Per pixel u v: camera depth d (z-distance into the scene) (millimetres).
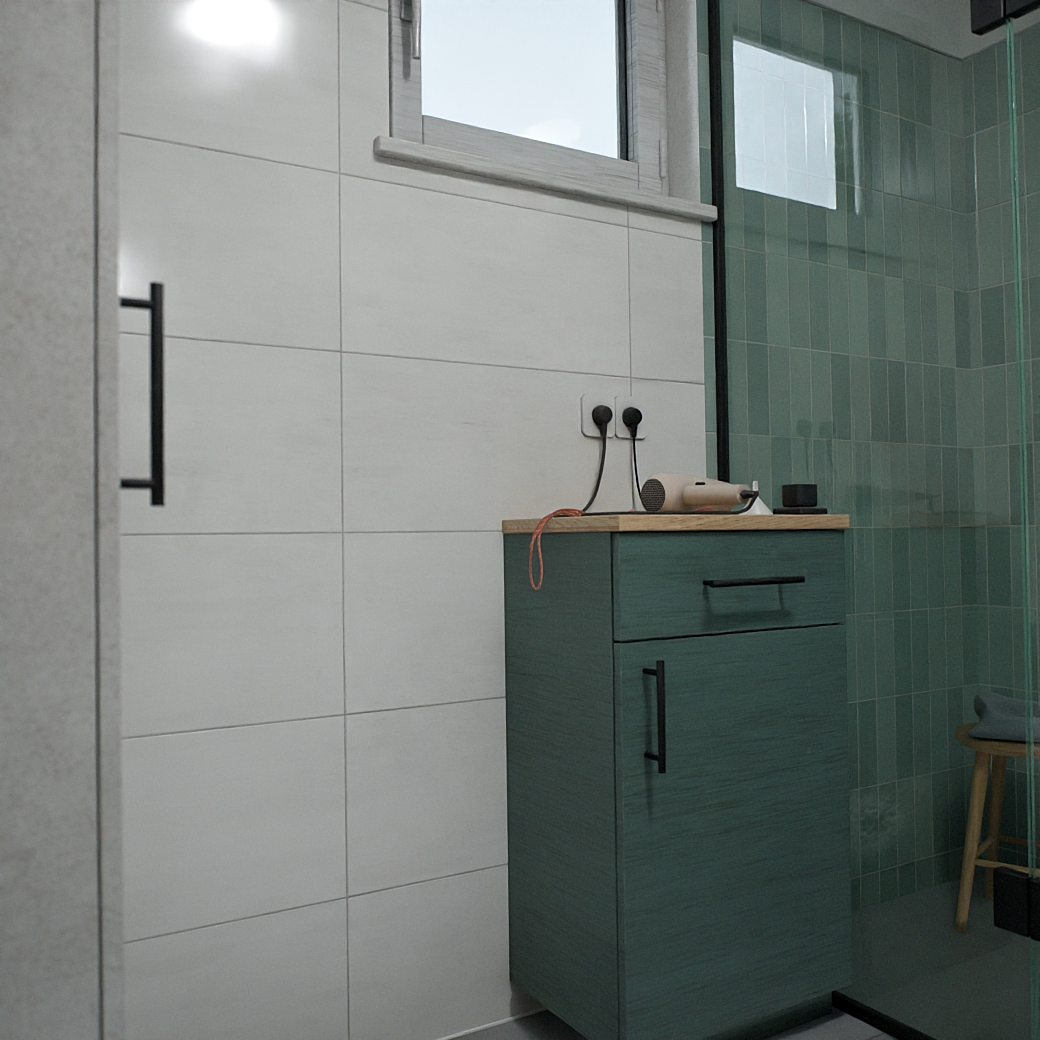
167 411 1490
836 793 1718
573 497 1868
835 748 1719
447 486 1731
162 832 1470
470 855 1735
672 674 1536
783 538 1667
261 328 1568
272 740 1560
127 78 1472
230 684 1528
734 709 1600
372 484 1659
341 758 1618
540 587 1677
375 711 1651
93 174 812
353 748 1629
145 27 1487
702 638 1569
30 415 783
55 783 785
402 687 1677
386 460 1673
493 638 1770
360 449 1649
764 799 1629
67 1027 784
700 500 1748
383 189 1683
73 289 802
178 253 1504
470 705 1743
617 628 1493
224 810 1518
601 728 1525
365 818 1636
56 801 785
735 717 1601
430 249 1726
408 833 1675
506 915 1769
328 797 1604
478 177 1780
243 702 1537
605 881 1516
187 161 1515
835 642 1726
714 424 2055
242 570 1542
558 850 1630
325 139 1632
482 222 1781
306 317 1606
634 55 2080
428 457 1714
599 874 1529
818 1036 1689
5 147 779
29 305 785
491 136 1885
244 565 1544
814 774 1691
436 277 1731
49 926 780
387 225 1685
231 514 1536
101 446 812
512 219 1814
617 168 2039
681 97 2104
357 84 1663
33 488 783
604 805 1518
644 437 1959
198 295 1518
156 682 1471
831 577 1725
